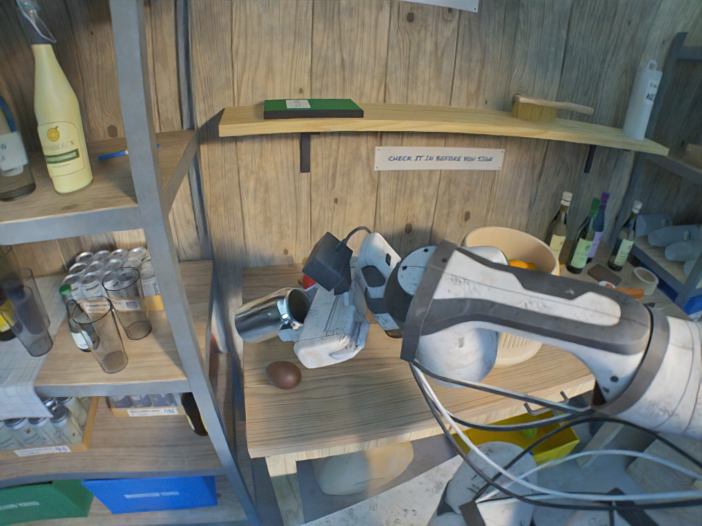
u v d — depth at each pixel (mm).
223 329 1242
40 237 497
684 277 1146
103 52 731
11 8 637
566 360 868
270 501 1330
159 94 828
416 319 344
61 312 845
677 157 1162
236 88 873
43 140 489
